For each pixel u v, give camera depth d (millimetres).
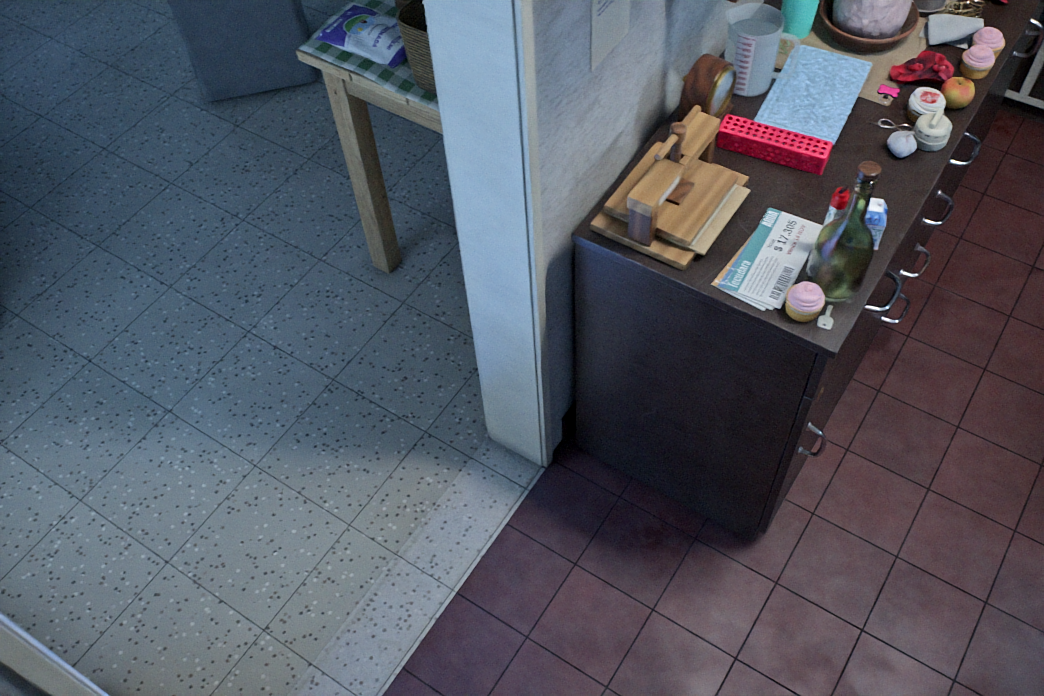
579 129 1717
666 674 2098
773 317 1653
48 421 2548
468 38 1441
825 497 2323
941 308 2633
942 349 2555
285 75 3234
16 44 3499
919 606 2160
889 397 2477
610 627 2163
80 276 2838
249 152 3114
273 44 3132
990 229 2788
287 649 2166
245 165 3080
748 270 1707
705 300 1702
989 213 2824
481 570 2255
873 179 1470
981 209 2834
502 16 1368
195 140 3159
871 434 2417
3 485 2442
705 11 1997
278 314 2723
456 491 2375
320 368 2609
